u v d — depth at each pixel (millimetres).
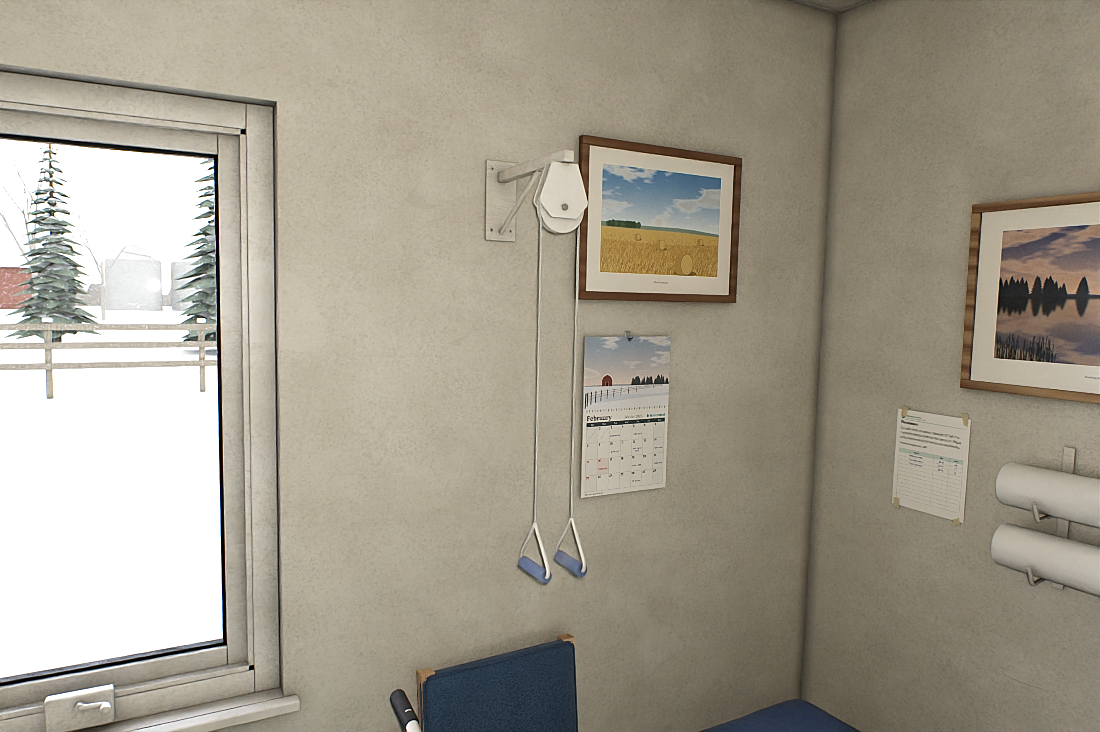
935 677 2032
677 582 2161
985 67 1872
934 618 2032
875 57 2154
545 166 1516
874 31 2155
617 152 1923
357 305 1646
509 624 1904
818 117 2268
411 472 1741
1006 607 1857
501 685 1802
